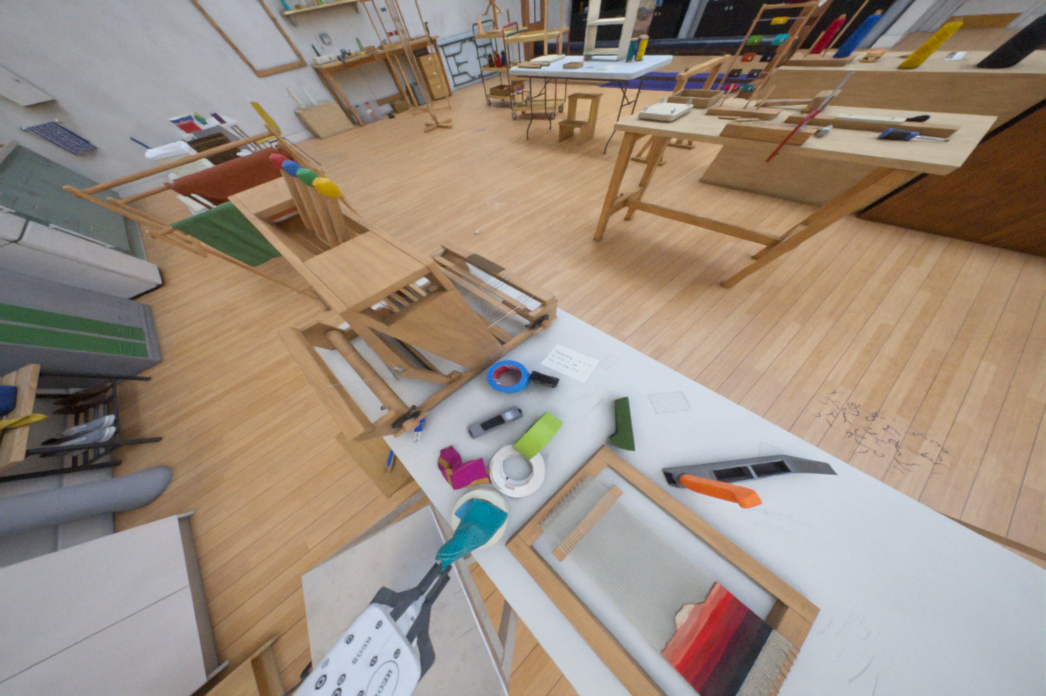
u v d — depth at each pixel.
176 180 1.091
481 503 0.425
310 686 0.191
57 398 1.391
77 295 1.702
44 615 0.714
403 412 0.471
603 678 0.334
